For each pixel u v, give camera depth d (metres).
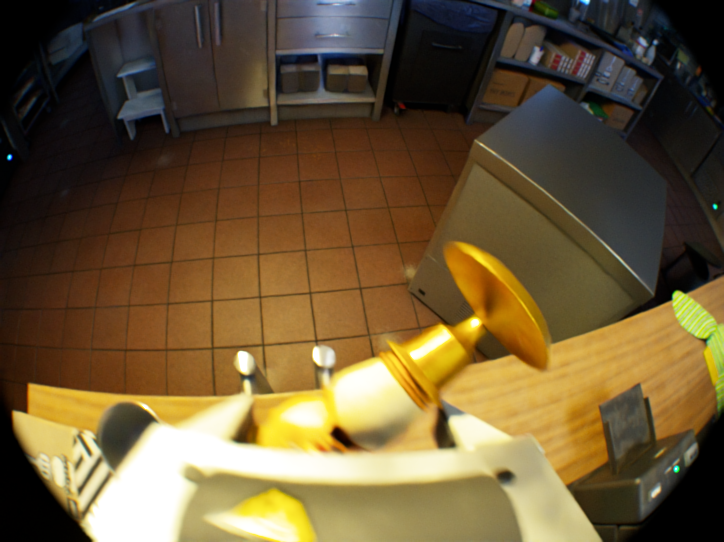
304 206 1.654
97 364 1.119
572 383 0.401
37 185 1.544
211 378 1.193
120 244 1.426
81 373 1.078
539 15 1.436
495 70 1.858
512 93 1.996
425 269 1.298
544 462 0.076
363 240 1.591
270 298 1.396
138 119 1.865
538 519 0.055
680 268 1.579
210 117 1.830
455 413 0.136
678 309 0.486
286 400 0.361
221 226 1.544
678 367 0.421
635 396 0.330
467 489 0.050
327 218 1.632
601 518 0.243
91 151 1.734
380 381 0.133
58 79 1.907
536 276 0.929
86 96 2.074
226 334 1.293
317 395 0.369
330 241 1.569
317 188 1.720
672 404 0.382
